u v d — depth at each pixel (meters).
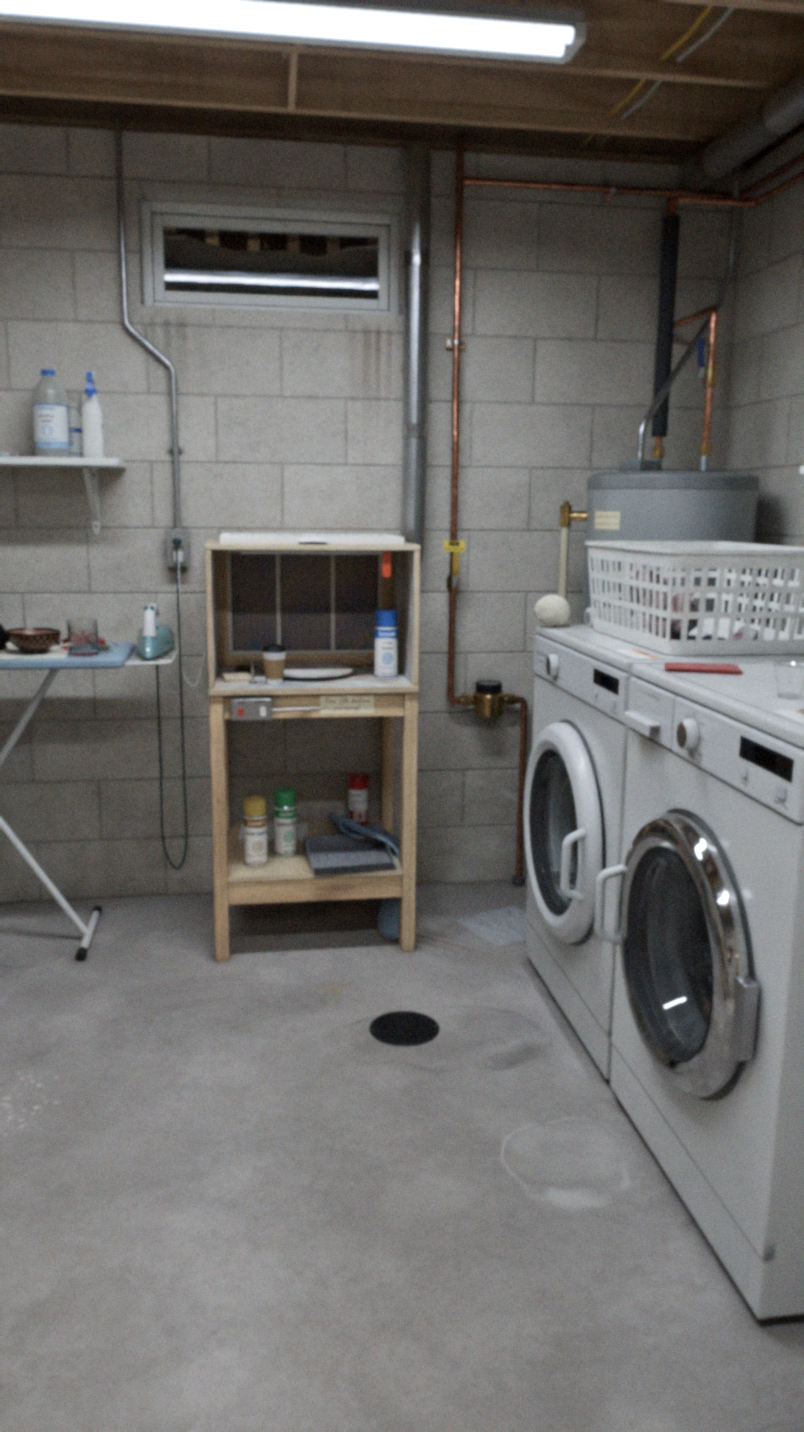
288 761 3.432
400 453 3.289
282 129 3.229
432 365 3.251
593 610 2.670
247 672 3.000
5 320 3.043
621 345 3.327
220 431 3.195
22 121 2.993
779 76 2.710
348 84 2.930
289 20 2.020
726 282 3.143
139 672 3.302
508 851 3.613
